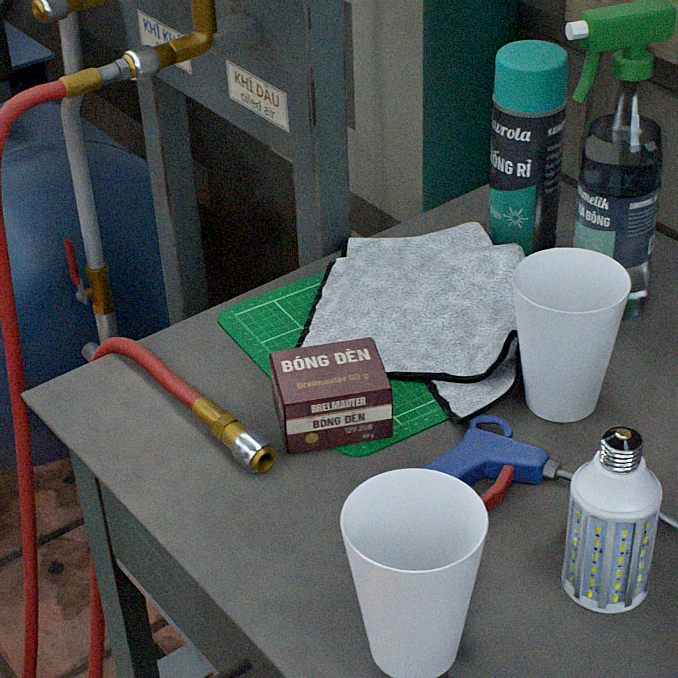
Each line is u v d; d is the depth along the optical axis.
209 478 1.002
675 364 1.097
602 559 0.853
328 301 1.165
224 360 1.122
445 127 1.529
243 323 1.161
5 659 1.951
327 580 0.913
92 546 1.196
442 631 0.804
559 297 1.048
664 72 1.367
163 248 1.577
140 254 1.784
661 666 0.843
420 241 1.239
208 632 1.022
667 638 0.861
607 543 0.840
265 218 2.211
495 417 1.028
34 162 1.701
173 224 1.533
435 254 1.172
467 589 0.793
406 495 0.835
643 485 0.829
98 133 1.857
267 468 1.000
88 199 1.563
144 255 1.790
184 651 1.942
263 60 1.209
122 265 1.761
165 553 1.031
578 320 0.961
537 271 1.031
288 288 1.203
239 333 1.149
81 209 1.570
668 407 1.052
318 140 1.203
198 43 1.162
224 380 1.100
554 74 1.118
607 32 0.994
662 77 1.372
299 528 0.955
